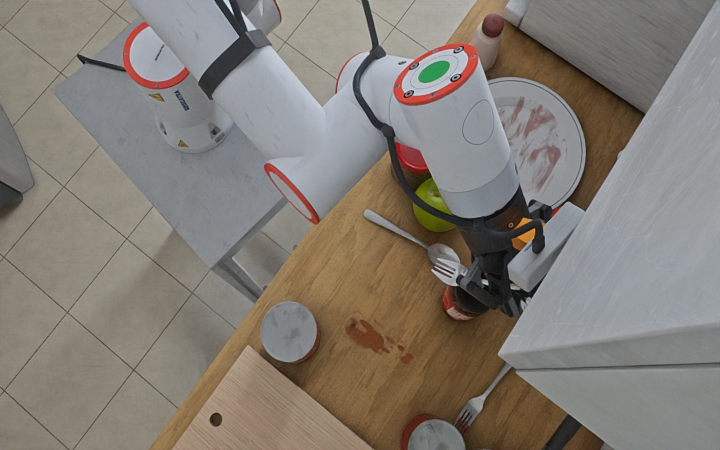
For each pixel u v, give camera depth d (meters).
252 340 0.954
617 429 0.344
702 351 0.187
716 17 0.435
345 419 0.926
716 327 0.168
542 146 1.025
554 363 0.323
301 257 0.987
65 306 1.858
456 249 0.993
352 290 0.975
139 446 1.761
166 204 1.023
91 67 1.083
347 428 0.906
